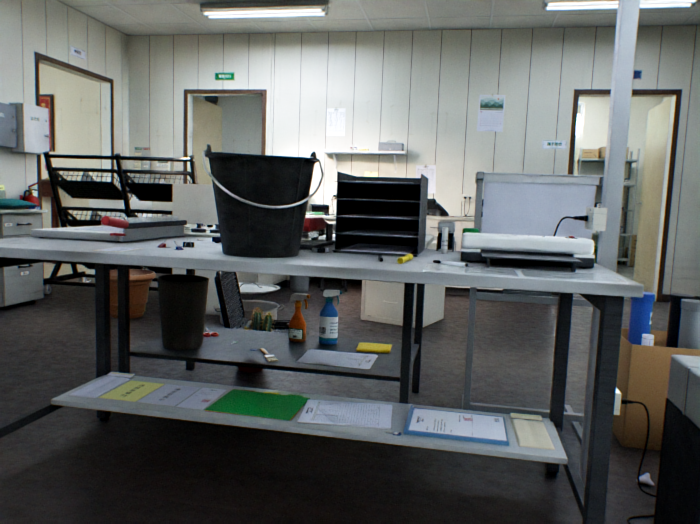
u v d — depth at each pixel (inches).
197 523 62.51
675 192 225.53
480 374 121.78
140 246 67.31
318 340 106.94
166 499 67.19
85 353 126.45
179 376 112.88
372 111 245.09
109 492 68.28
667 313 204.33
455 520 65.02
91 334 143.46
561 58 228.63
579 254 61.06
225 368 119.27
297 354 96.75
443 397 106.37
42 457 76.56
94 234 71.73
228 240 60.31
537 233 86.84
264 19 231.01
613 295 49.62
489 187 87.52
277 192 58.38
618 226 69.90
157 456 78.11
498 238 62.30
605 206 69.96
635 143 377.98
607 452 52.16
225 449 81.06
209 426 88.94
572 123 230.00
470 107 237.20
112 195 198.51
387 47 241.22
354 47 243.85
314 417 74.02
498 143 236.49
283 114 252.70
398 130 243.78
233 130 430.23
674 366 58.29
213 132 292.20
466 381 86.29
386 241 80.42
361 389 109.16
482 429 71.96
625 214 383.51
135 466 75.02
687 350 84.11
